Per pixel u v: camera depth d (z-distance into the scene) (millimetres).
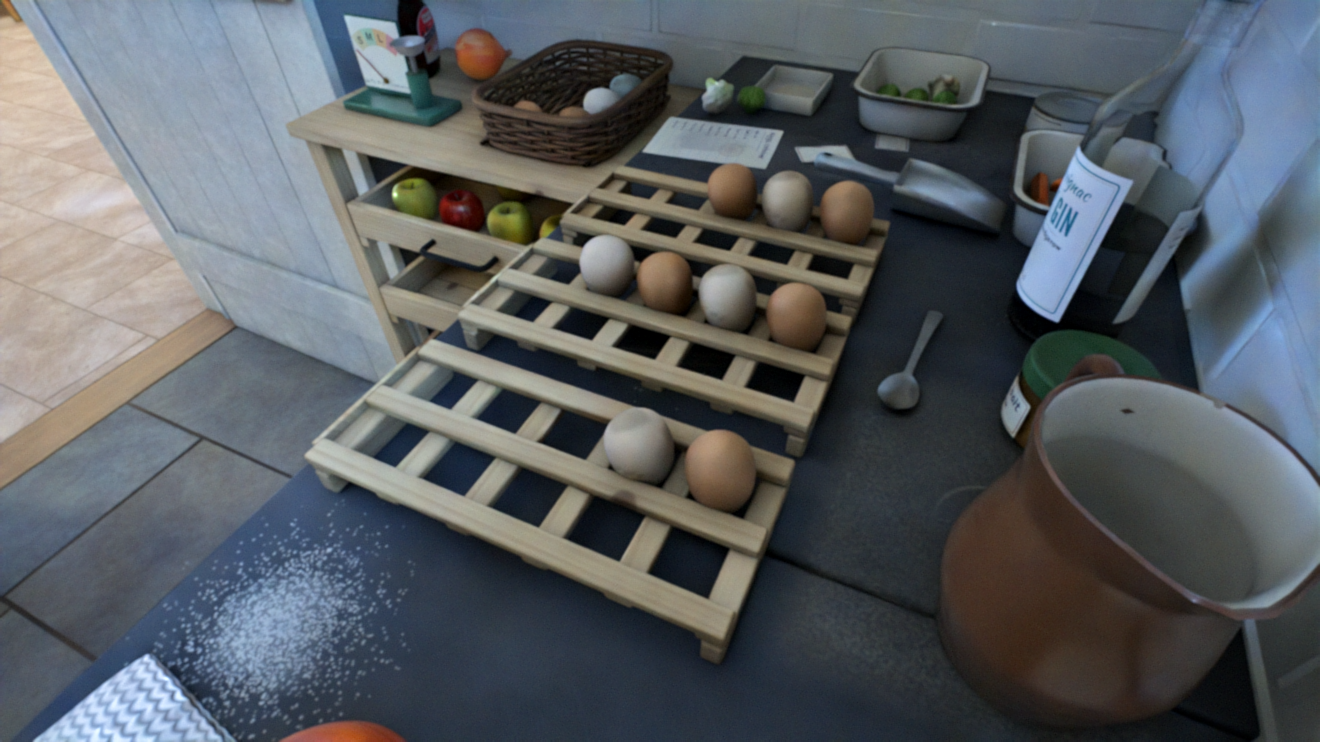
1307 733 286
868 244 573
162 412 1649
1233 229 506
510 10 1122
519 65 956
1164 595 217
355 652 343
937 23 872
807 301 445
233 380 1731
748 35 983
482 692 328
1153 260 437
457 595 366
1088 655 253
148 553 1357
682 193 694
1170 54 792
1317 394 352
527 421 425
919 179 672
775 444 443
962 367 496
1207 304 509
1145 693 255
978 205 653
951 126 755
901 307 550
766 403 424
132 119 1417
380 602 363
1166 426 278
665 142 782
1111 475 311
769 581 370
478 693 327
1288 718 299
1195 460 275
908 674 333
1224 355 460
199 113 1288
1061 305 477
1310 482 236
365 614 358
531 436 416
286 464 1525
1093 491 326
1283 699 309
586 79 1062
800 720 317
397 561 381
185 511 1432
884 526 396
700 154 758
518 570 376
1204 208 571
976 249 612
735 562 350
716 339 470
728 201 571
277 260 1523
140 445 1569
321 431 1598
